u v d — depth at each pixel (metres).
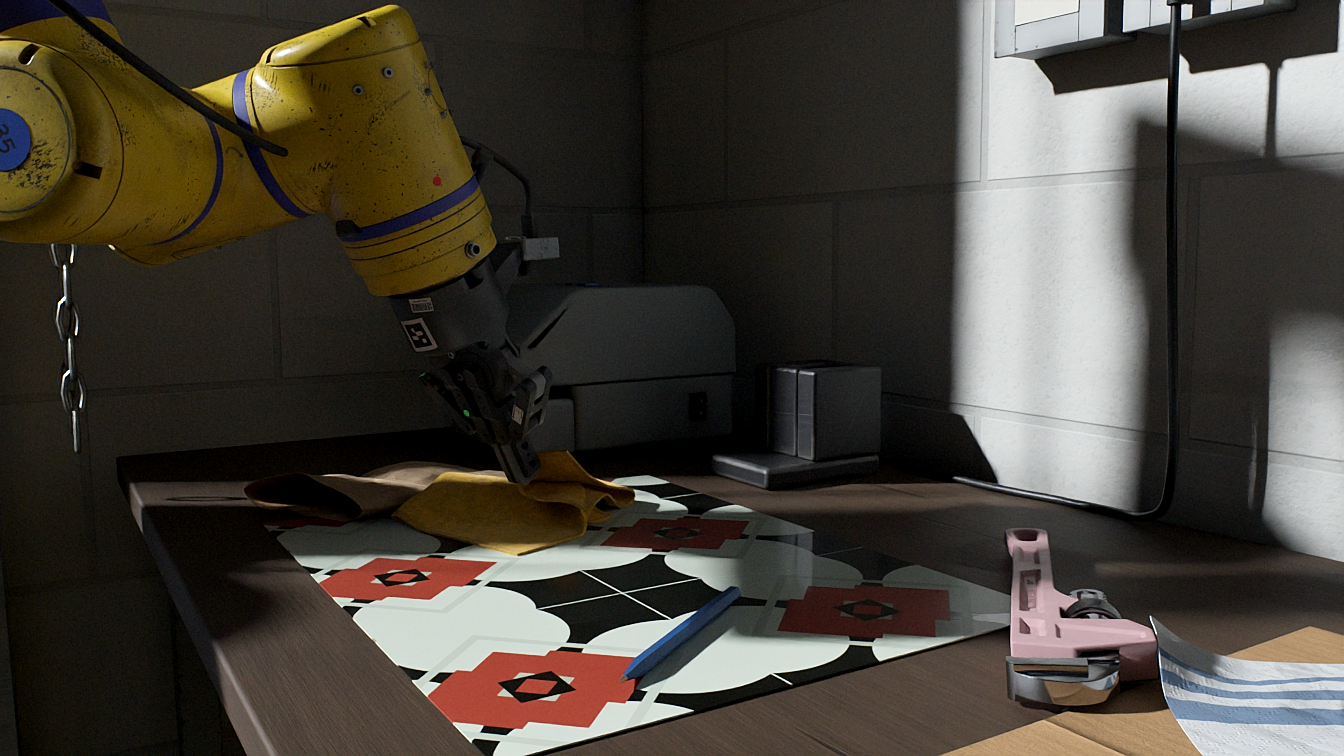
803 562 0.695
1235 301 0.749
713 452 1.098
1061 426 0.883
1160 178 0.793
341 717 0.465
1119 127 0.819
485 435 0.796
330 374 1.246
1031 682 0.461
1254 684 0.478
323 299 1.234
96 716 1.145
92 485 1.124
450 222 0.694
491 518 0.797
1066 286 0.871
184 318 1.157
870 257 1.068
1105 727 0.440
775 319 1.207
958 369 0.977
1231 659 0.506
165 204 0.588
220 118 0.588
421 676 0.507
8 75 0.510
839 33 1.086
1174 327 0.725
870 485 0.935
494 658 0.530
